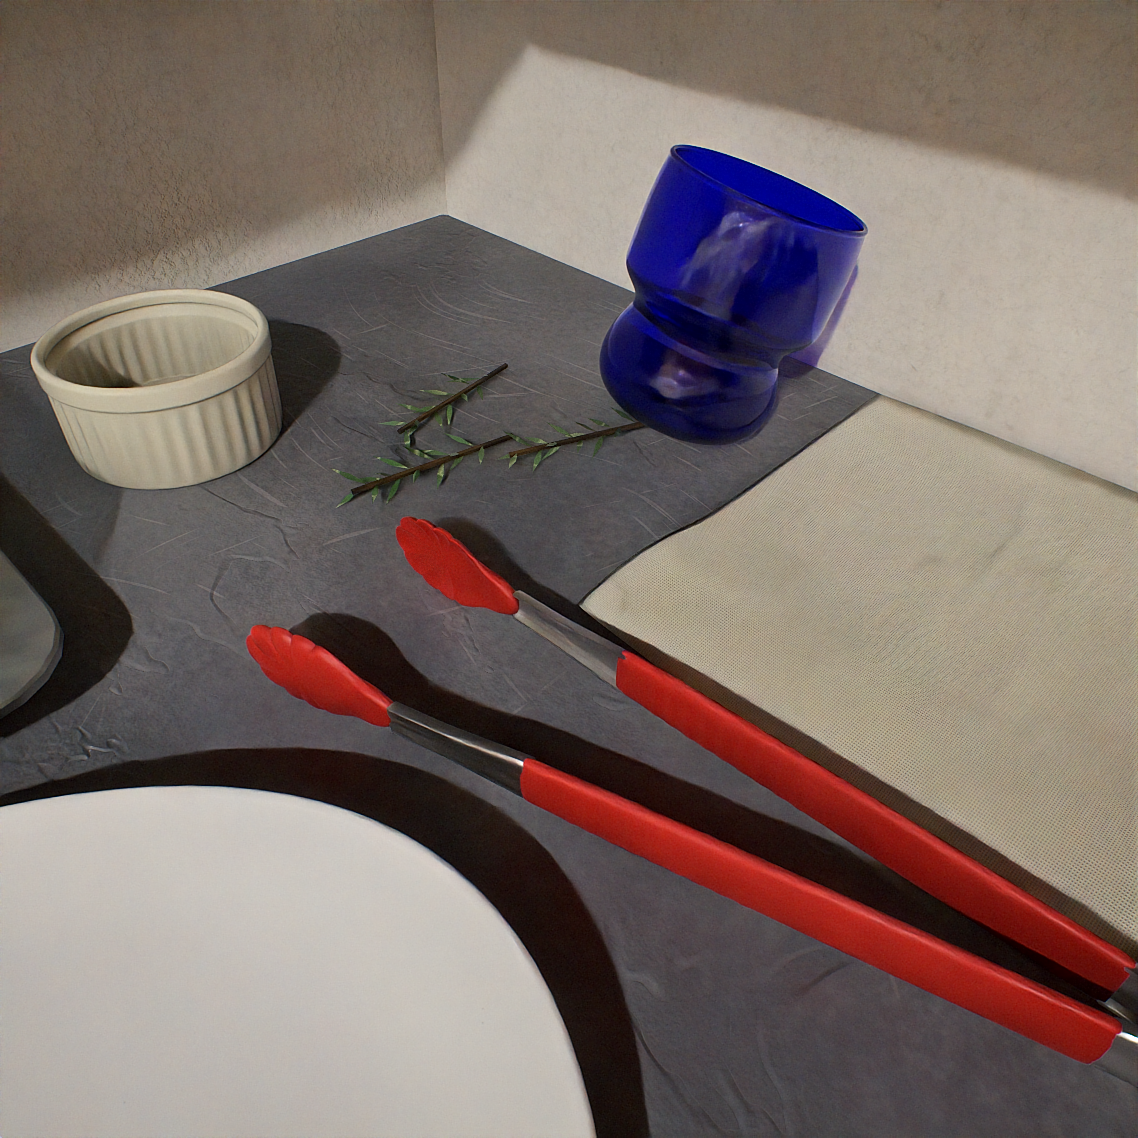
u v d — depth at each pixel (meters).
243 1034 0.199
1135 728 0.278
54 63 0.417
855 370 0.449
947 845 0.223
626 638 0.305
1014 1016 0.203
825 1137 0.196
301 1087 0.191
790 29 0.395
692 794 0.262
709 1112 0.200
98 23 0.422
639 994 0.219
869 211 0.407
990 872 0.218
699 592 0.313
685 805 0.259
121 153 0.454
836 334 0.448
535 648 0.305
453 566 0.313
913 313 0.415
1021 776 0.258
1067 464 0.396
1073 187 0.346
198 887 0.217
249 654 0.300
